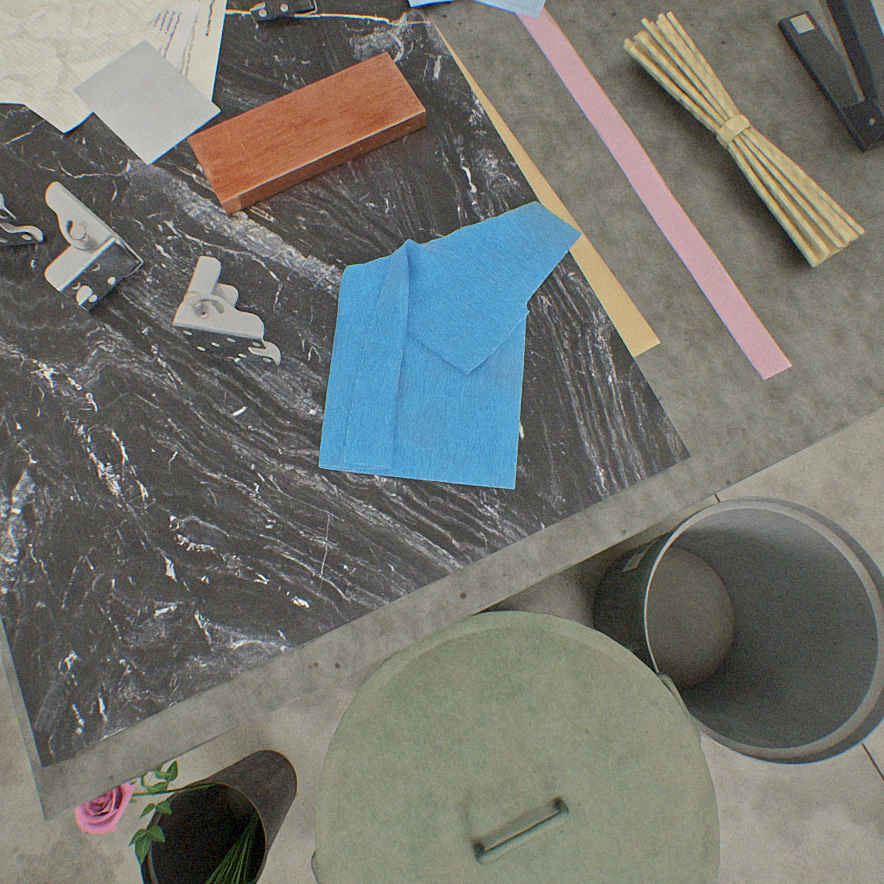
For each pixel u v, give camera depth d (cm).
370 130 54.0
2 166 55.2
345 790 72.2
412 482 47.8
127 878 118.7
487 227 52.7
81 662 44.2
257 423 49.0
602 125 57.0
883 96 53.5
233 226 53.7
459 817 69.1
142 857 80.1
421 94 57.5
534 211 53.6
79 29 59.0
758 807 122.5
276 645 44.6
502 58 59.1
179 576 45.8
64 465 48.0
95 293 50.2
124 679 43.9
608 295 52.4
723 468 48.6
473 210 54.2
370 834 70.1
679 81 55.1
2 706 126.7
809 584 105.4
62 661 44.2
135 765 42.7
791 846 120.7
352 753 73.3
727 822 121.8
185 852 100.9
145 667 44.1
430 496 47.5
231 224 53.7
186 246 53.2
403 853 68.6
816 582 103.4
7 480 47.7
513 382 49.9
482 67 58.8
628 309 52.1
